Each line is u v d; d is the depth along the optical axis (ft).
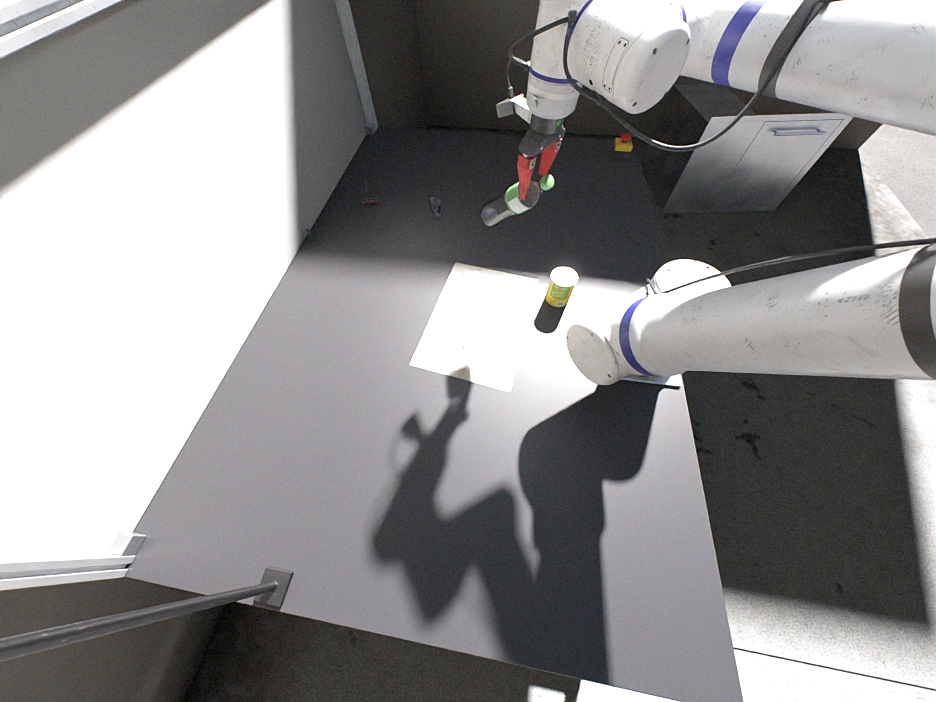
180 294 2.598
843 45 1.153
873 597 4.192
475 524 2.429
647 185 8.613
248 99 2.998
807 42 1.222
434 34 8.555
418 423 2.831
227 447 2.769
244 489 2.596
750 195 7.652
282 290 3.644
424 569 2.296
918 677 3.812
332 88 4.240
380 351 3.209
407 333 3.308
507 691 3.844
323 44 3.951
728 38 1.408
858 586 4.252
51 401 1.918
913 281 0.938
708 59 1.502
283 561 2.343
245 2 2.844
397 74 7.630
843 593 4.220
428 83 9.515
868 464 4.998
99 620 1.193
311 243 4.019
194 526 2.472
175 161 2.435
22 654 0.985
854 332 1.052
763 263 1.540
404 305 3.491
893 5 1.079
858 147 9.154
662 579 2.231
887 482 4.865
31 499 1.885
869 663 3.882
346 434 2.799
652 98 1.503
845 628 4.047
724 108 6.725
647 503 2.469
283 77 3.385
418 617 2.163
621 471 2.589
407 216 4.229
